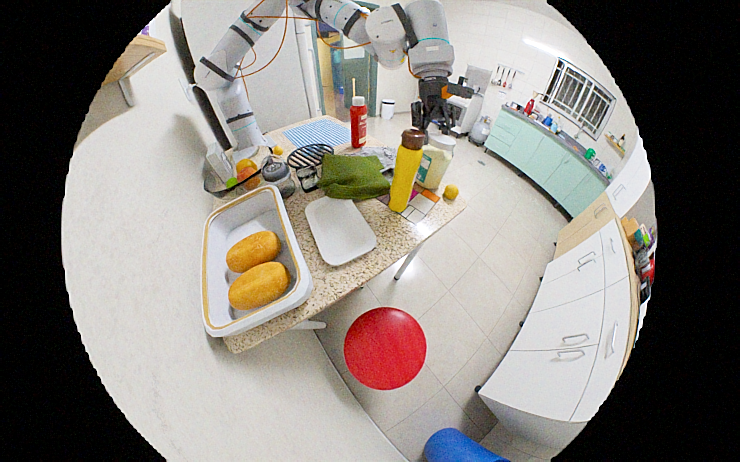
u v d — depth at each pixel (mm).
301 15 247
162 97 191
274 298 239
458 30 1338
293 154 523
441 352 756
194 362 129
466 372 664
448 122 322
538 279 946
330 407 377
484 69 1558
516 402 282
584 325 252
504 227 1277
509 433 283
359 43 291
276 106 733
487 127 1996
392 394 637
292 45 505
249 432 113
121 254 84
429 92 263
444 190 405
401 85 2598
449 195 393
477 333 793
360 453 251
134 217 120
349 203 380
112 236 73
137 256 113
